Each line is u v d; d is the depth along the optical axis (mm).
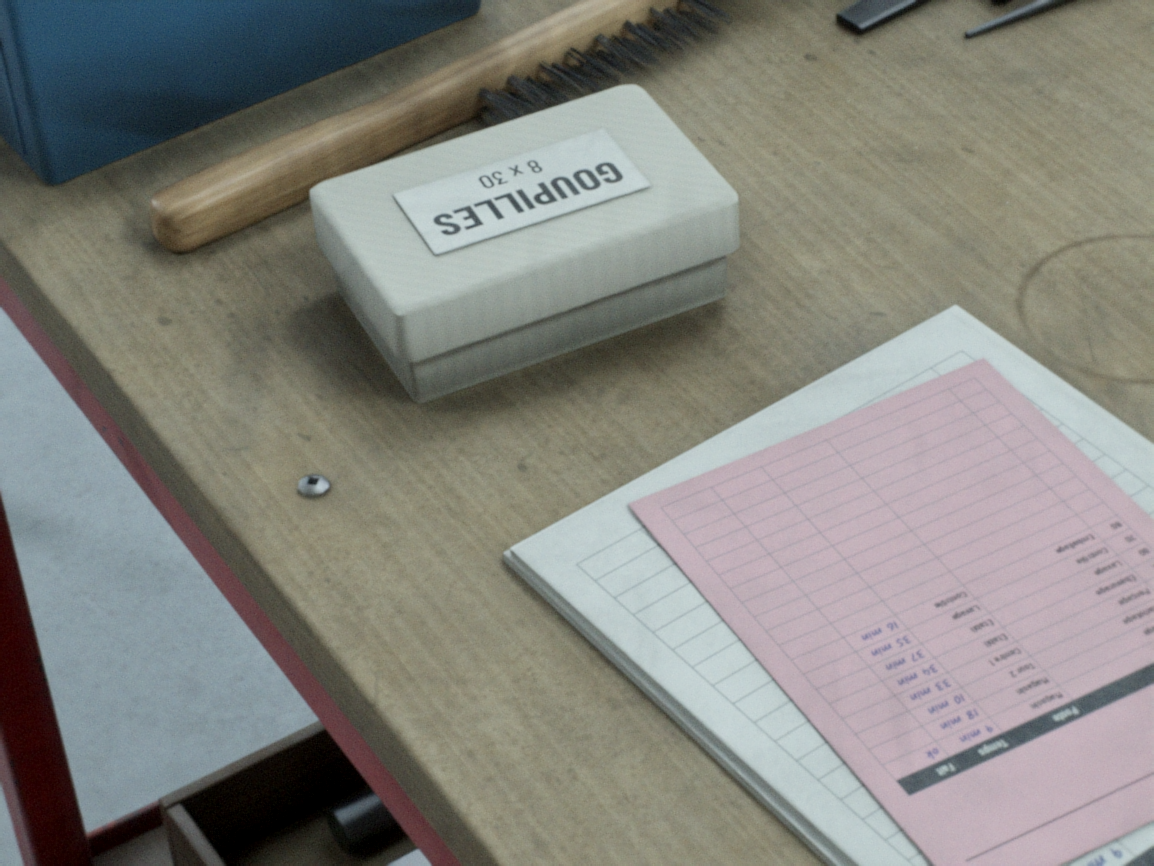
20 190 1215
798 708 963
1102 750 941
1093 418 1060
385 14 1263
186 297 1156
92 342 1138
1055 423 1059
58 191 1213
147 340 1137
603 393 1098
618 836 937
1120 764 936
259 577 1048
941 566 1008
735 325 1124
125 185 1214
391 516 1055
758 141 1211
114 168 1223
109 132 1215
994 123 1211
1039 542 1013
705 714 963
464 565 1034
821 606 996
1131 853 909
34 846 1760
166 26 1202
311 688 1062
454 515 1053
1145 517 1018
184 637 2243
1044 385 1075
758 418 1070
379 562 1037
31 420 2443
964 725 952
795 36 1267
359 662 1001
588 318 1110
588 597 1007
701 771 955
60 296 1161
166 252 1178
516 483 1064
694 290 1126
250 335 1136
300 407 1102
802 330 1119
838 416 1069
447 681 992
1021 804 925
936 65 1244
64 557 2317
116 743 2164
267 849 1822
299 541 1048
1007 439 1053
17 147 1226
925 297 1130
